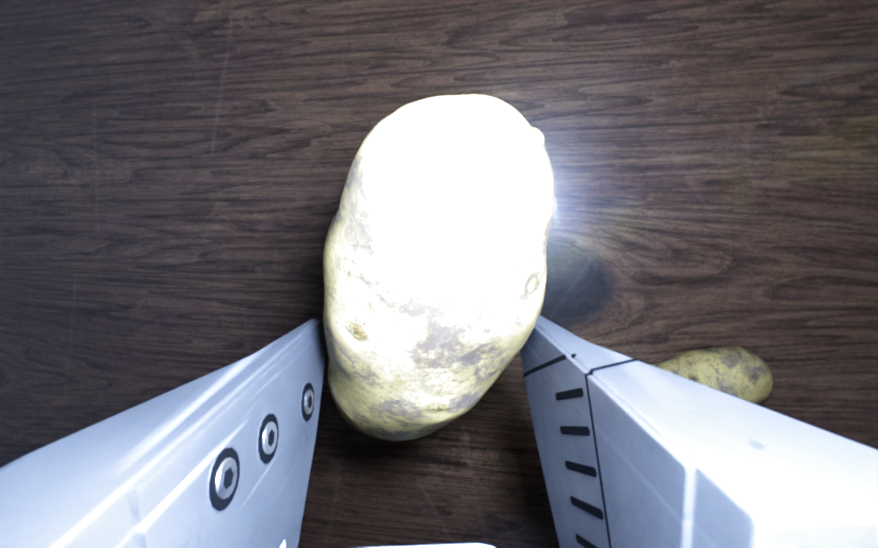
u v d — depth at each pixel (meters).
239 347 0.317
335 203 0.290
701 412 0.057
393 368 0.089
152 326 0.327
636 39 0.247
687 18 0.241
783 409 0.262
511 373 0.286
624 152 0.256
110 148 0.312
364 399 0.101
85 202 0.321
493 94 0.264
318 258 0.297
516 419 0.290
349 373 0.097
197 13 0.287
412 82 0.271
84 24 0.302
